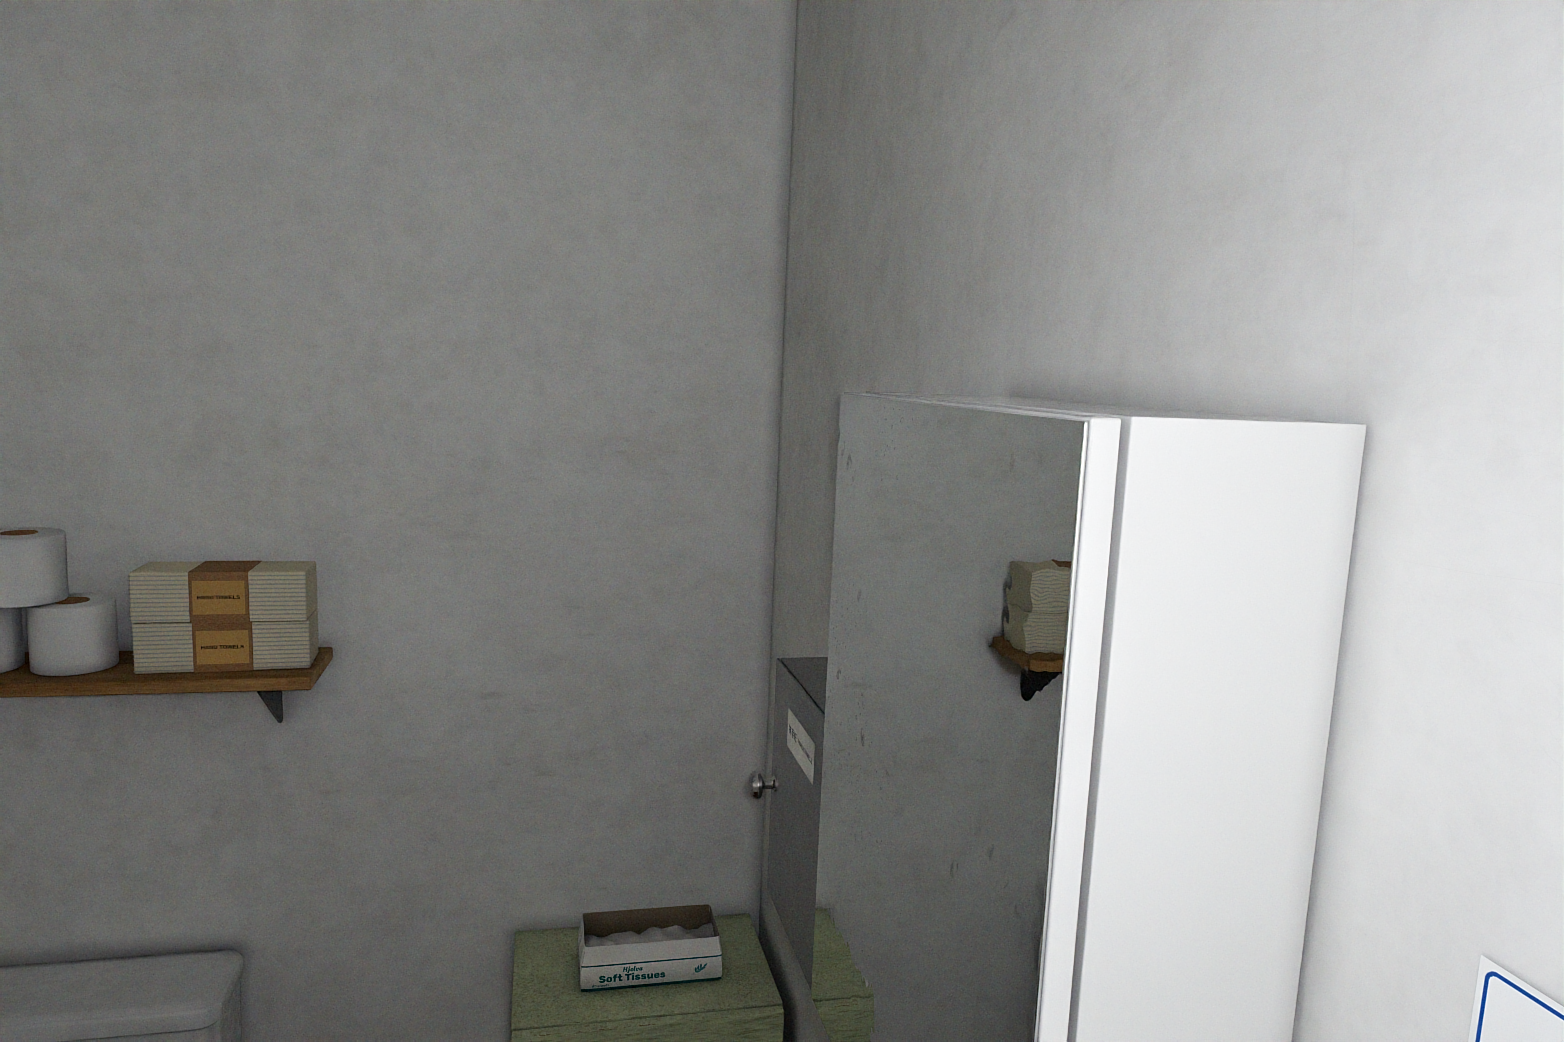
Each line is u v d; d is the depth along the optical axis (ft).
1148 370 2.348
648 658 5.998
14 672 4.948
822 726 3.485
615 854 6.131
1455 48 1.565
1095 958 1.752
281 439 5.402
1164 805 1.737
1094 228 2.582
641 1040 5.262
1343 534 1.734
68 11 4.923
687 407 5.832
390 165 5.322
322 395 5.414
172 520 5.348
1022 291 2.965
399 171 5.335
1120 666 1.679
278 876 5.729
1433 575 1.596
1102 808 1.712
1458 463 1.554
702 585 6.003
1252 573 1.707
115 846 5.523
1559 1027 1.387
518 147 5.440
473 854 5.947
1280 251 1.932
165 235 5.149
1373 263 1.716
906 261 3.909
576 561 5.826
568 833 6.050
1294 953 1.841
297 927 5.793
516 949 5.867
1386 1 1.694
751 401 5.906
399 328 5.446
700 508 5.934
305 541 5.502
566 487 5.754
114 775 5.469
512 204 5.476
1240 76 2.046
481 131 5.390
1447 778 1.568
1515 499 1.463
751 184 5.727
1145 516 1.649
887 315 4.119
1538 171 1.433
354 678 5.660
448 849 5.912
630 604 5.929
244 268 5.247
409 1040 6.028
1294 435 1.685
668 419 5.819
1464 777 1.539
